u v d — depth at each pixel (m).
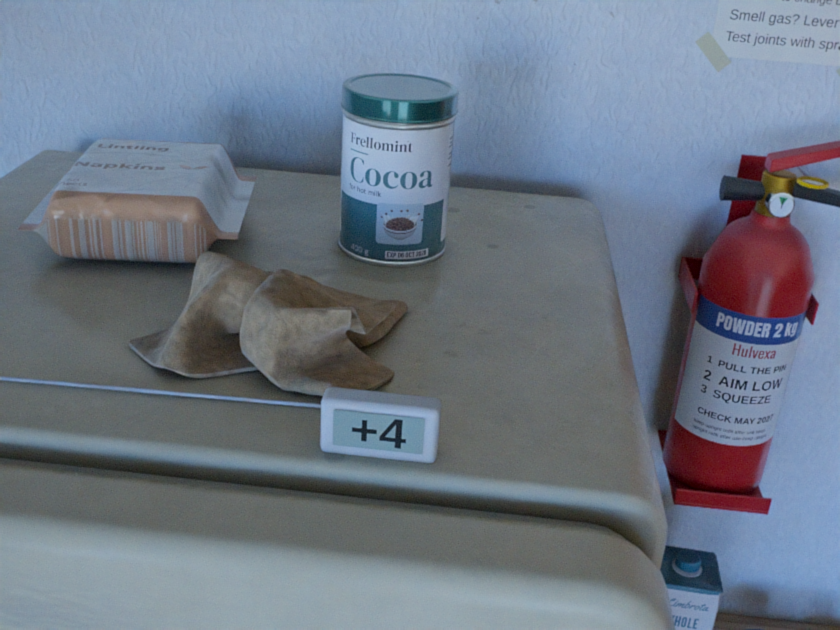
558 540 0.519
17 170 0.967
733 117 1.005
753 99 0.996
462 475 0.556
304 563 0.497
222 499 0.532
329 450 0.565
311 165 1.071
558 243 0.883
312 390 0.617
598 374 0.671
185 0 1.006
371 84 0.794
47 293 0.728
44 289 0.734
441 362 0.672
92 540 0.502
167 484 0.545
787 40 0.965
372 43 1.007
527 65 1.002
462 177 1.061
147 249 0.765
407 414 0.549
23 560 0.507
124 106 1.062
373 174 0.781
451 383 0.647
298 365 0.635
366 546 0.504
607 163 1.039
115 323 0.693
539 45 0.992
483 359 0.680
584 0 0.969
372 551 0.502
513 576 0.494
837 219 1.042
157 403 0.603
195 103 1.053
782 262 0.944
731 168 1.029
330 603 0.500
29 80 1.060
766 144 1.014
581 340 0.715
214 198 0.800
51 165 0.987
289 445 0.571
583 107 1.016
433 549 0.506
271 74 1.032
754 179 1.027
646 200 1.053
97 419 0.583
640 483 0.564
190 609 0.511
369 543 0.507
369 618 0.502
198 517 0.517
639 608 0.490
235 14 1.008
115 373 0.631
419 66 1.013
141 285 0.751
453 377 0.654
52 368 0.632
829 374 1.122
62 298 0.723
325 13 0.999
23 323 0.684
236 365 0.643
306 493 0.561
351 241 0.819
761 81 0.987
